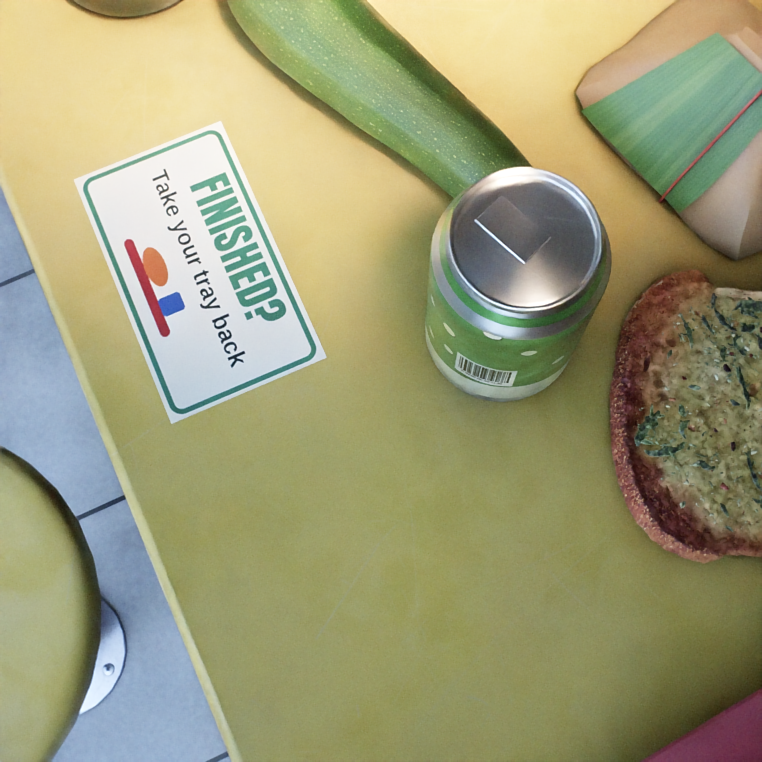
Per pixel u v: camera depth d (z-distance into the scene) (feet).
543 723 1.485
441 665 1.508
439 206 1.698
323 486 1.579
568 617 1.523
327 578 1.543
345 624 1.525
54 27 1.797
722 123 1.576
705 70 1.573
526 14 1.790
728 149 1.580
